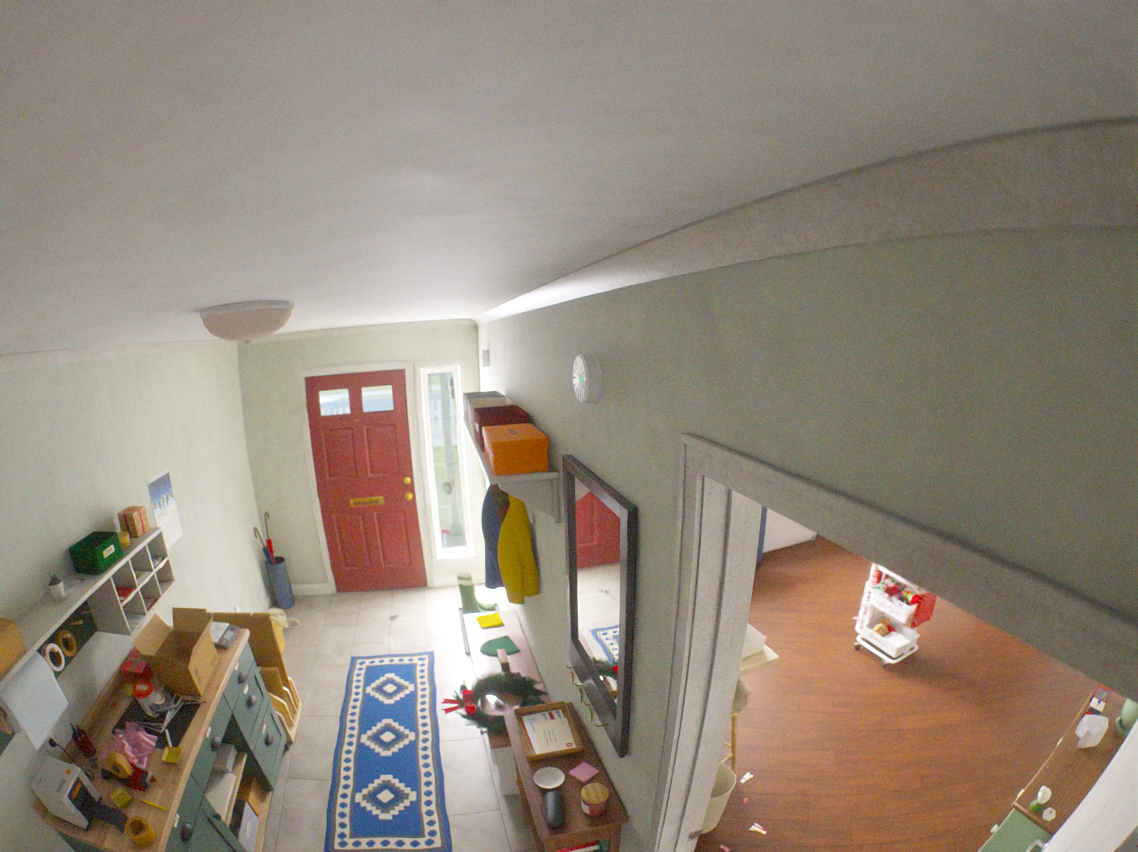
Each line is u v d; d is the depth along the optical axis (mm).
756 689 2882
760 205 516
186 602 2356
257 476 3960
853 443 488
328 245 676
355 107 255
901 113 230
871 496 463
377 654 3411
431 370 4325
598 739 1562
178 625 1746
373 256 827
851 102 236
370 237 666
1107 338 184
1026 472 273
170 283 700
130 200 283
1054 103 130
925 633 3046
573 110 298
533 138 350
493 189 491
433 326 4175
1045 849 423
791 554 4878
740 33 184
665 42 202
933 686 2425
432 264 1002
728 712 964
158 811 836
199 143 237
